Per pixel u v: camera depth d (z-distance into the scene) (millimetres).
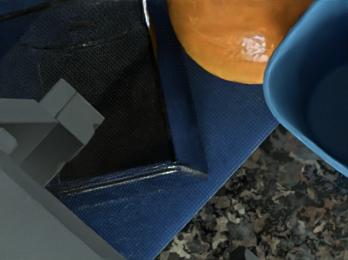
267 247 340
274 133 346
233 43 287
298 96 313
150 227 350
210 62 300
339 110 338
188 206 347
